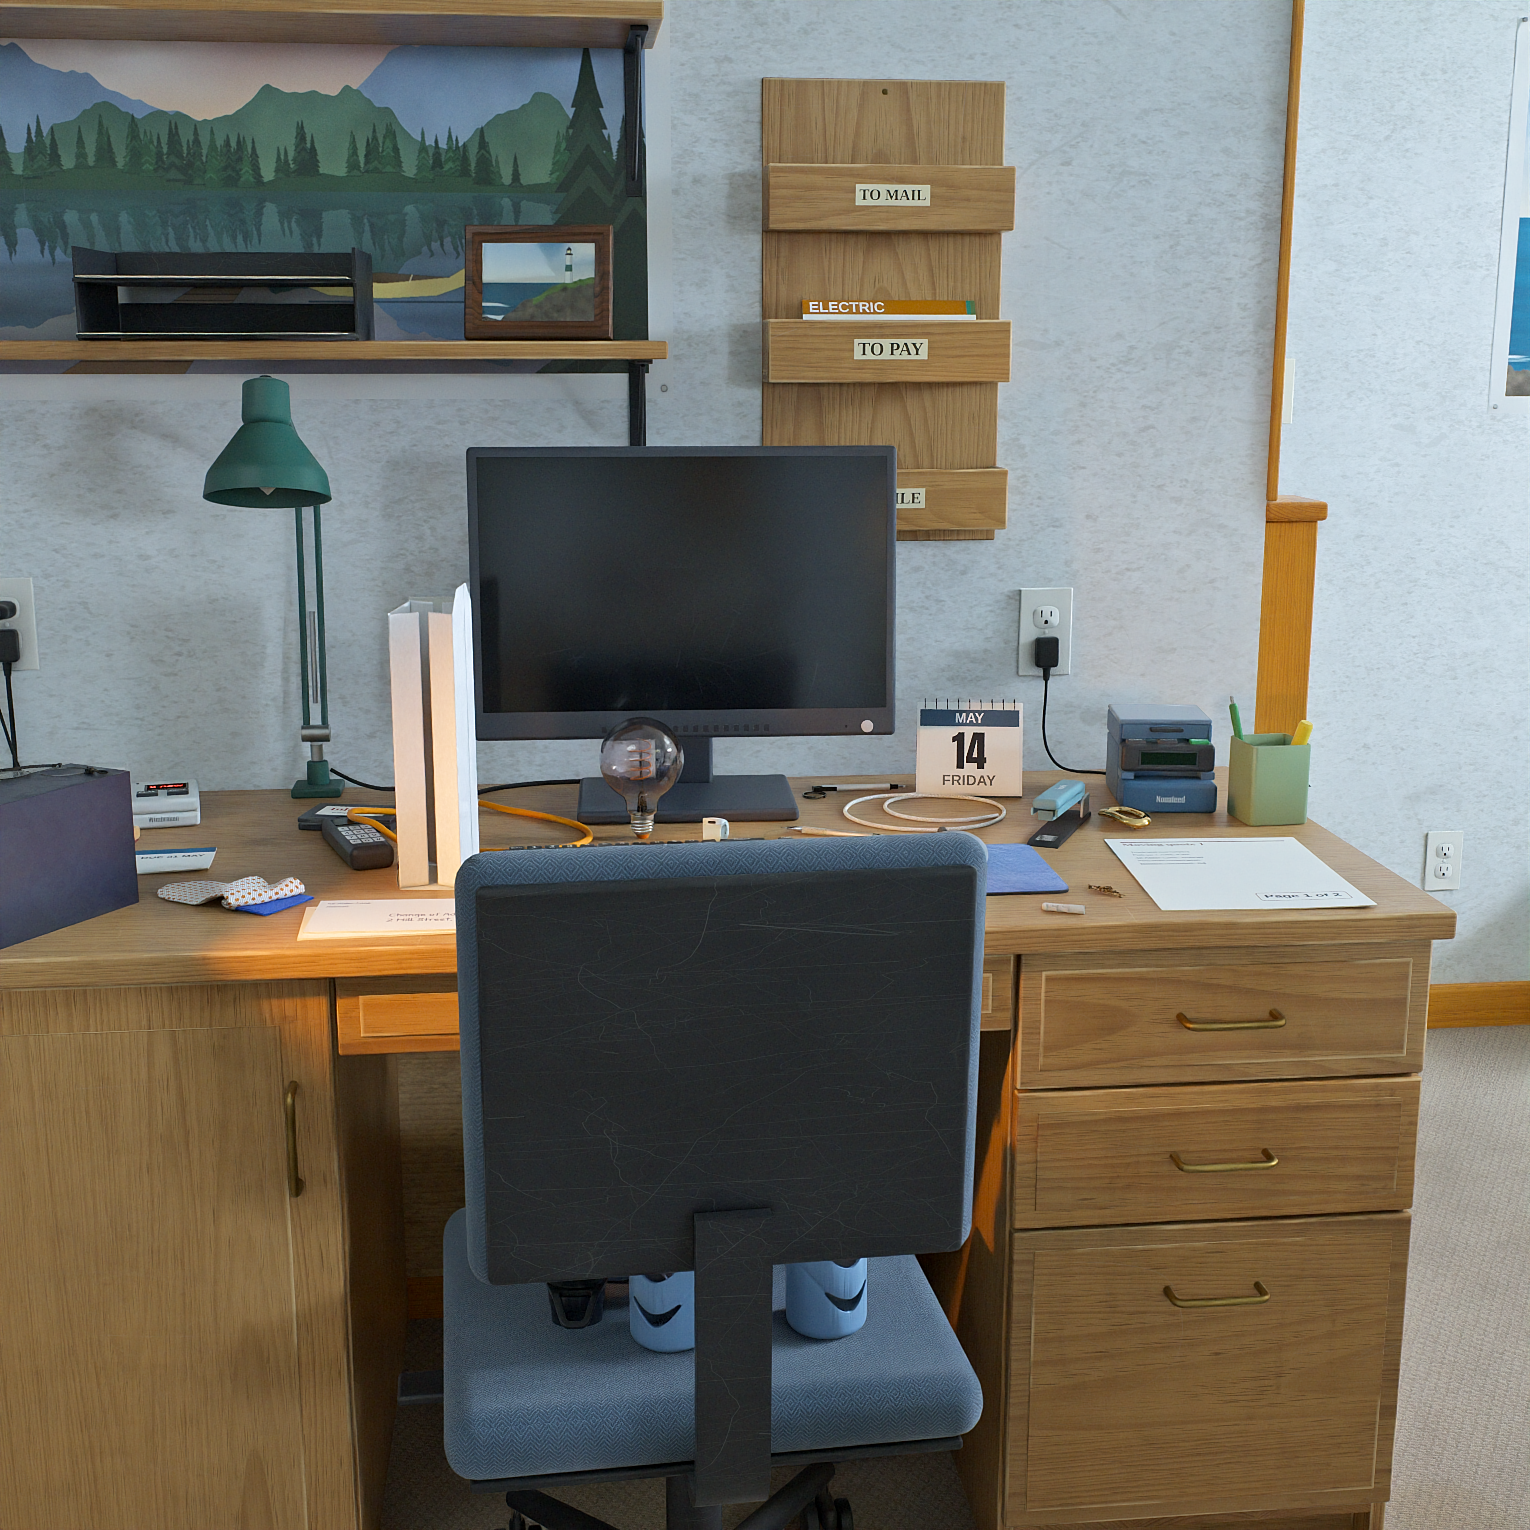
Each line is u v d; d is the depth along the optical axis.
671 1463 1.651
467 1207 1.532
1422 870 3.701
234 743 2.468
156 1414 1.921
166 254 2.312
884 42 2.375
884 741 2.562
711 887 1.460
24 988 1.799
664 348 2.193
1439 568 3.577
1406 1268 2.046
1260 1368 2.050
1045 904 1.940
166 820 2.261
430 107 2.332
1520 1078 3.507
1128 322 2.481
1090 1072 1.958
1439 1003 3.749
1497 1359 2.544
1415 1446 2.345
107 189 2.310
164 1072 1.849
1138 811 2.278
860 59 2.376
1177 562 2.555
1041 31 2.393
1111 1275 2.007
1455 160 3.421
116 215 2.317
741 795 2.359
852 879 1.477
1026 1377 2.023
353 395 2.389
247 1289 1.904
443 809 2.006
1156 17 2.405
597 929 1.454
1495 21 3.377
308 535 2.423
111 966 1.802
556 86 2.342
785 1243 1.554
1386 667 3.606
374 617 2.454
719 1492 1.583
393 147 2.336
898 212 2.348
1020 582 2.537
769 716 2.327
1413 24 3.363
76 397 2.356
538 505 2.269
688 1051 1.494
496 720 2.302
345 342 2.154
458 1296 1.820
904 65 2.383
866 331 2.373
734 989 1.486
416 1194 2.590
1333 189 3.408
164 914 1.929
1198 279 2.479
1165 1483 2.067
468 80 2.330
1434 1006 3.749
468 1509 2.218
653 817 2.217
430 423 2.411
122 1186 1.868
